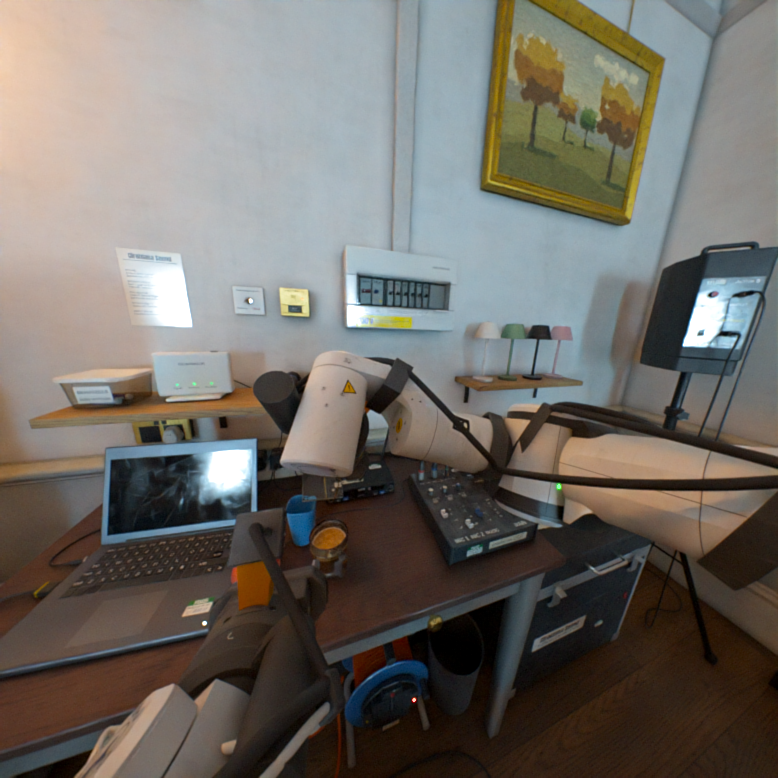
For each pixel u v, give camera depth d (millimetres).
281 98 661
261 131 664
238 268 722
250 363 792
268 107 657
